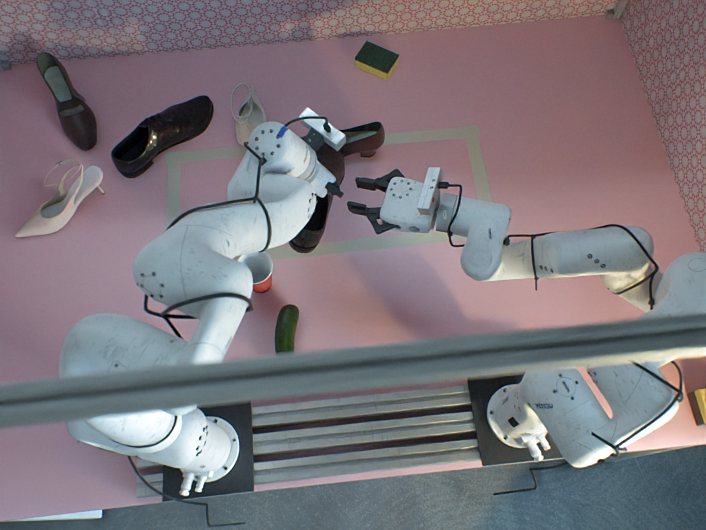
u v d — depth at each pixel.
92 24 1.562
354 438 1.248
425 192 1.114
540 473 2.002
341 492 1.984
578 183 1.514
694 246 1.448
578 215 1.481
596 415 0.952
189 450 0.950
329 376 0.324
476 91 1.621
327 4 1.577
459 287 1.413
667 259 1.436
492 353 0.333
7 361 1.354
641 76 1.624
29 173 1.535
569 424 0.952
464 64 1.655
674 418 1.299
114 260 1.444
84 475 1.263
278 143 0.943
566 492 1.980
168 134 1.506
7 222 1.483
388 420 1.261
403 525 1.946
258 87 1.631
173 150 1.558
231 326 0.735
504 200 1.498
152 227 1.476
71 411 0.318
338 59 1.664
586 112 1.593
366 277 1.424
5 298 1.410
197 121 1.547
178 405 0.332
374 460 1.238
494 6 1.643
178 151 1.556
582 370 1.338
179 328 1.380
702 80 1.374
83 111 1.547
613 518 1.951
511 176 1.523
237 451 1.225
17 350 1.364
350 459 1.232
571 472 2.003
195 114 1.544
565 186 1.511
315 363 0.327
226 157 1.549
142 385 0.327
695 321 0.334
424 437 1.274
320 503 1.972
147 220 1.483
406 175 1.526
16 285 1.422
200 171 1.534
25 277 1.429
